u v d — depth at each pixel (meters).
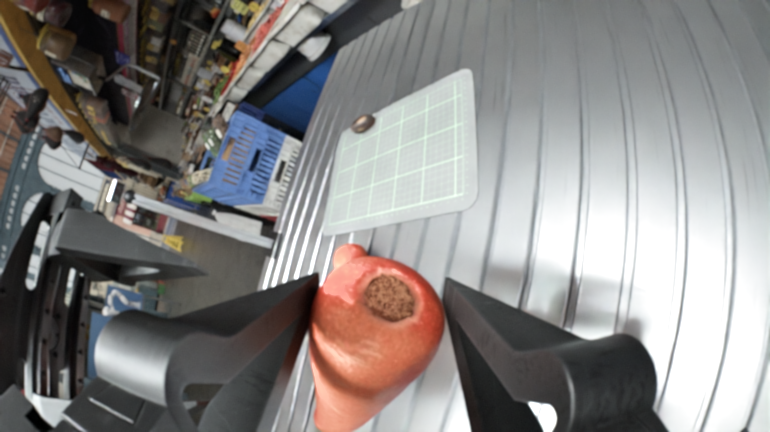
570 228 0.240
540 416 0.207
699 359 0.125
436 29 0.487
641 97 0.213
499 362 0.059
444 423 0.263
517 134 0.309
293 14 0.850
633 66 0.223
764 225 0.108
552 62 0.298
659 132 0.195
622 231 0.204
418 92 0.457
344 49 0.771
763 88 0.110
